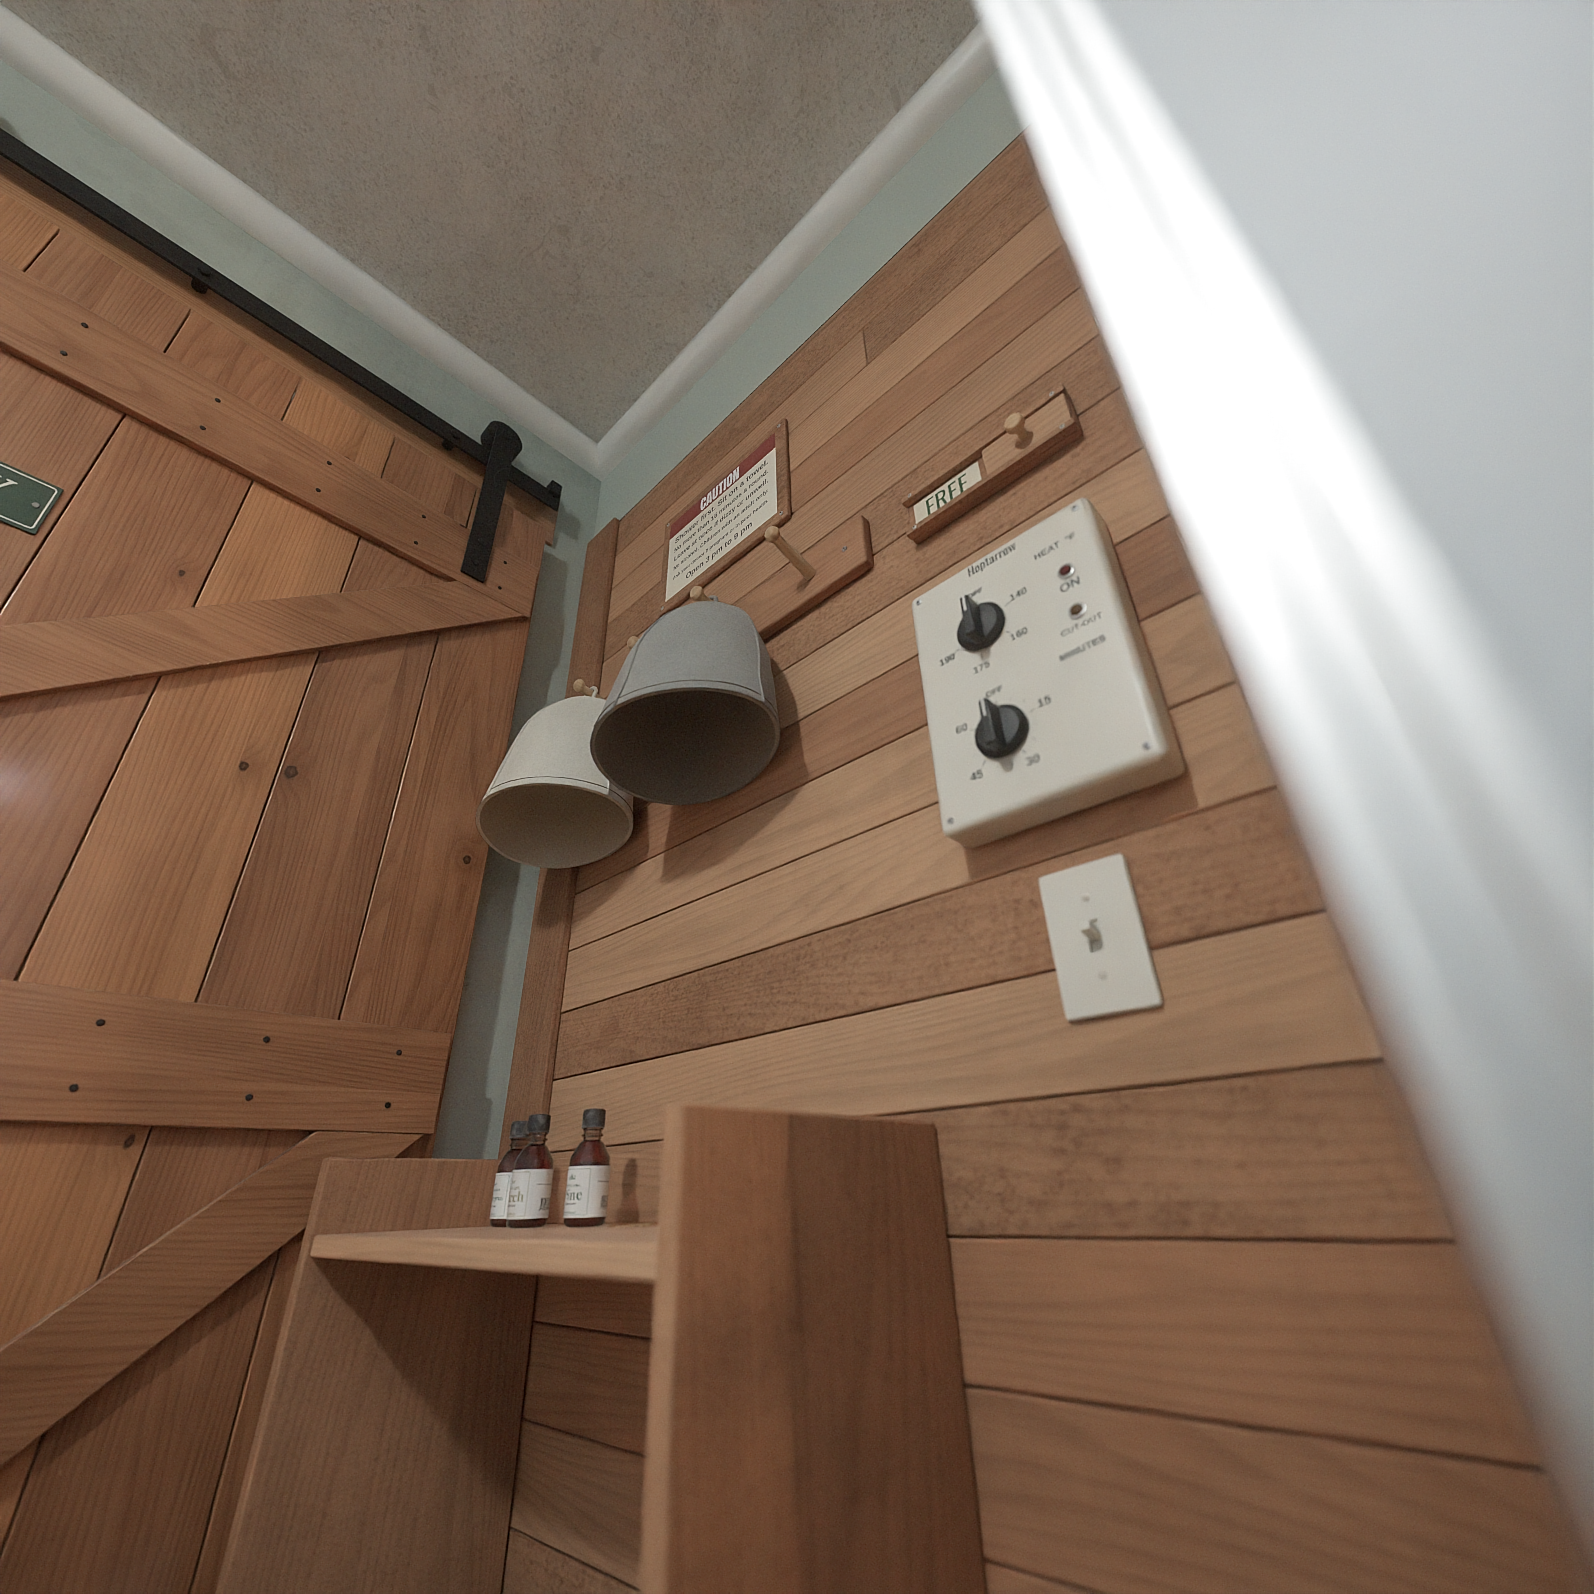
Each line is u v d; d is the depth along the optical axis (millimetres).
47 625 811
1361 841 75
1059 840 606
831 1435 423
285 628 996
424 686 1132
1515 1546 335
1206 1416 424
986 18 187
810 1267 454
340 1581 671
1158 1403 441
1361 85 128
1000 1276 526
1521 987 67
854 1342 459
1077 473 722
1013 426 744
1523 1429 345
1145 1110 497
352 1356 732
